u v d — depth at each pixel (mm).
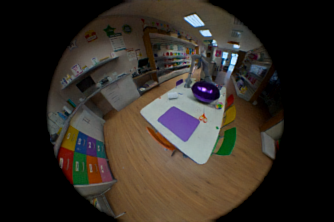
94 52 670
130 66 1645
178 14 745
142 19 764
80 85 734
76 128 440
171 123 476
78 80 689
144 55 1735
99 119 1237
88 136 611
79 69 564
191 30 1869
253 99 1006
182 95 737
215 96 454
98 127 1036
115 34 725
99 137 877
